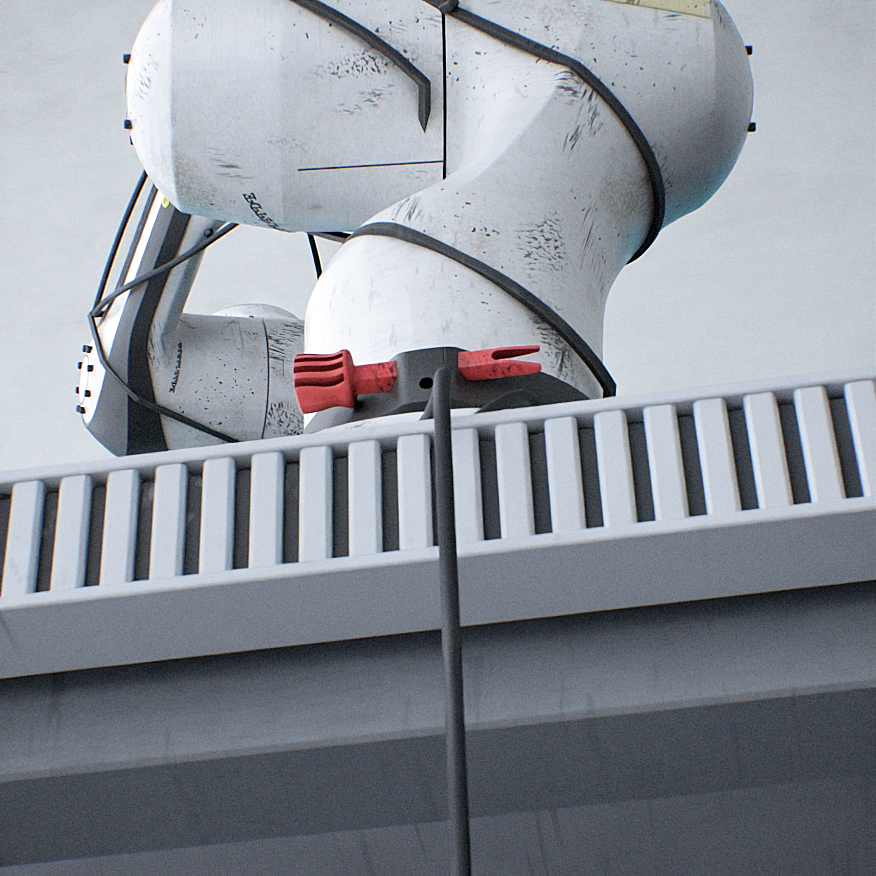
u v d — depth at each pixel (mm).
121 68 2960
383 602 563
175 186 916
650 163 885
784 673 563
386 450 581
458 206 827
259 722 577
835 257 2554
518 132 853
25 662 578
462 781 473
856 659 563
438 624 571
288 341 1486
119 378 1446
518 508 557
